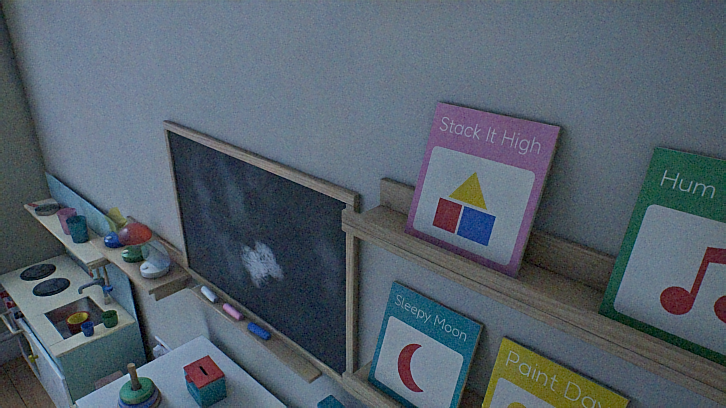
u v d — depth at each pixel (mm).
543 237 692
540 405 760
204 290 1464
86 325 1976
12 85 2268
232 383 1441
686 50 527
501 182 684
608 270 642
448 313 863
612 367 695
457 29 702
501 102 690
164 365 1503
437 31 725
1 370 2534
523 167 665
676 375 526
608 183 623
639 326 575
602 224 644
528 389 772
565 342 734
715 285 529
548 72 633
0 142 2299
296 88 978
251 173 1161
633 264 580
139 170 1648
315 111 960
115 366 2061
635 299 578
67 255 2521
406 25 759
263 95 1059
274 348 1269
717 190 529
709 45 512
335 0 841
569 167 651
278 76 1005
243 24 1033
